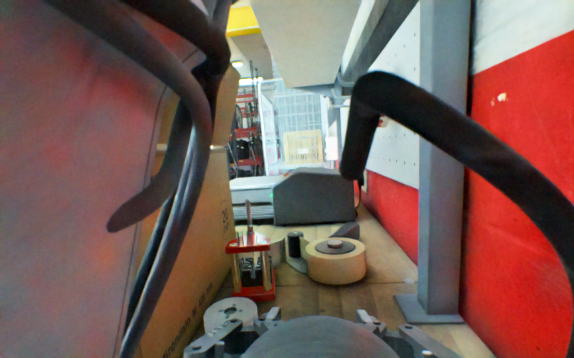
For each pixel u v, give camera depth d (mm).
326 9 678
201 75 75
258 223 929
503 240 278
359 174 59
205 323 328
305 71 1221
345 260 460
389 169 605
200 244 416
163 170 59
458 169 329
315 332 88
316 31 803
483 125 299
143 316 93
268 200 1221
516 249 260
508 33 254
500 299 288
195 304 381
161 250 93
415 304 395
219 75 70
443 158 329
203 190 446
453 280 356
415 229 527
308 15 701
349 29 807
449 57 308
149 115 53
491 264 300
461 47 305
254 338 180
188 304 359
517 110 249
